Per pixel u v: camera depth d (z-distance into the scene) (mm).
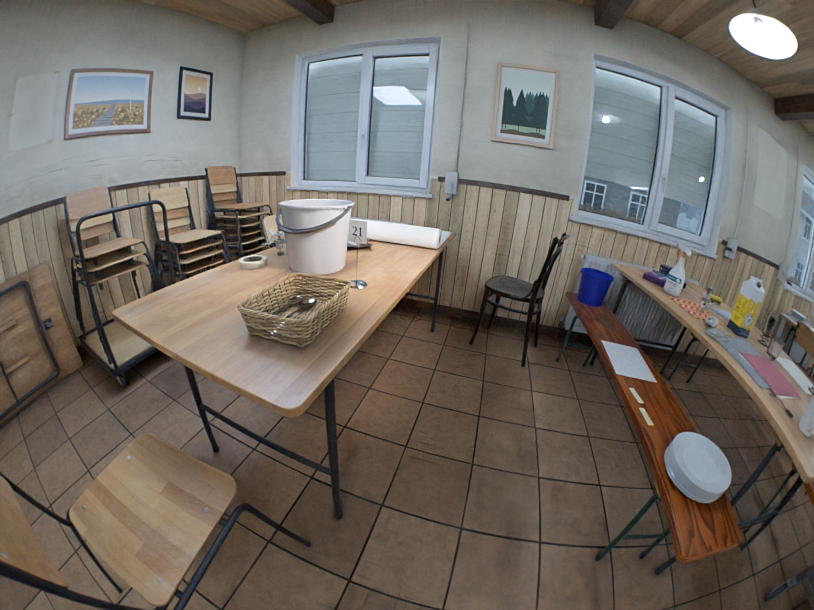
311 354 561
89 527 277
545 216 1889
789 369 475
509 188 1894
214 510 453
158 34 1178
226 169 2244
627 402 842
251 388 449
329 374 513
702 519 368
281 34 1872
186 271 1724
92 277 1114
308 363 533
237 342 569
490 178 1915
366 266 1109
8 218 623
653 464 589
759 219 1198
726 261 1457
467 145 1874
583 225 1818
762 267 1296
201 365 482
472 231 2101
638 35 1125
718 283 1539
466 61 1633
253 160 2438
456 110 1798
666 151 1450
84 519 285
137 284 1746
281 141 2281
